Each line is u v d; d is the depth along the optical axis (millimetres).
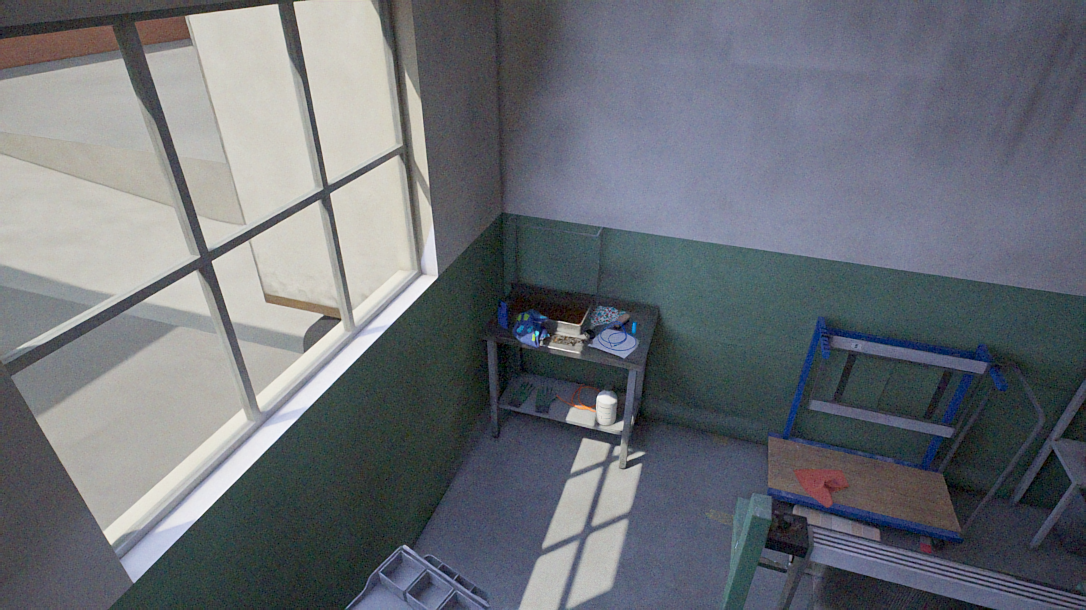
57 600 1247
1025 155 2471
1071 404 2911
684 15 2595
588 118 2953
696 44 2638
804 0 2435
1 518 1114
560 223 3297
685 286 3257
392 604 1728
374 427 2403
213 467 1718
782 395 3419
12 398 1097
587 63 2822
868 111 2565
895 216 2746
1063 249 2603
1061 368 2863
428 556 1880
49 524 1203
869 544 1511
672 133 2865
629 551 2990
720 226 3025
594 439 3655
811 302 3081
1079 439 3013
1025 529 3144
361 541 2464
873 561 1472
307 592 2145
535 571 2887
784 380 3365
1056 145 2421
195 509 1606
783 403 3444
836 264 2942
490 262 3336
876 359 3131
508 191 3295
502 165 3226
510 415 3825
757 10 2502
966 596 1438
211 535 1640
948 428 2917
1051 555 3012
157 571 1484
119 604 1394
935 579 1441
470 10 2575
